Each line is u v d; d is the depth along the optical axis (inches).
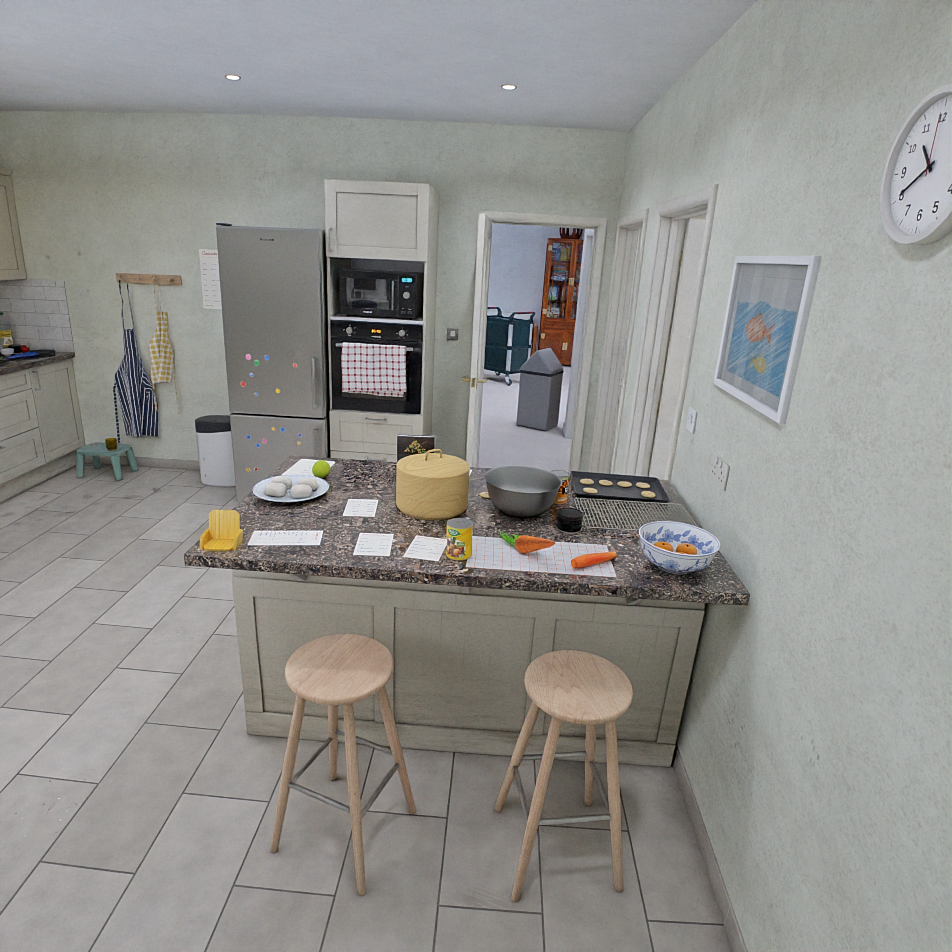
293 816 77.49
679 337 124.02
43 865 68.44
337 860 72.08
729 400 78.11
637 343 132.91
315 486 86.54
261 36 99.07
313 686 63.69
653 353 126.50
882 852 42.27
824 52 57.65
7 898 64.39
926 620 40.07
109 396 188.01
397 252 147.95
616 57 100.75
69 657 104.12
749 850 62.99
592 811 80.77
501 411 290.61
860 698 46.59
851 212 52.08
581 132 157.69
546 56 102.61
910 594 41.86
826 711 51.13
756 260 70.31
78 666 102.08
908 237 42.30
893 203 44.96
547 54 101.55
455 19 88.36
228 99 143.89
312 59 110.64
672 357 125.41
